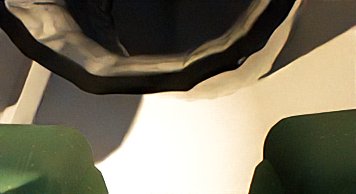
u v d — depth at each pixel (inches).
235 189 14.10
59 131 4.30
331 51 13.50
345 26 13.41
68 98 14.65
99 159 14.63
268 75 13.78
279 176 4.06
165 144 14.31
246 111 13.92
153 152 14.38
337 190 3.81
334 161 3.81
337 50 13.47
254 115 13.90
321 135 3.93
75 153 4.24
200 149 14.18
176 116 14.22
